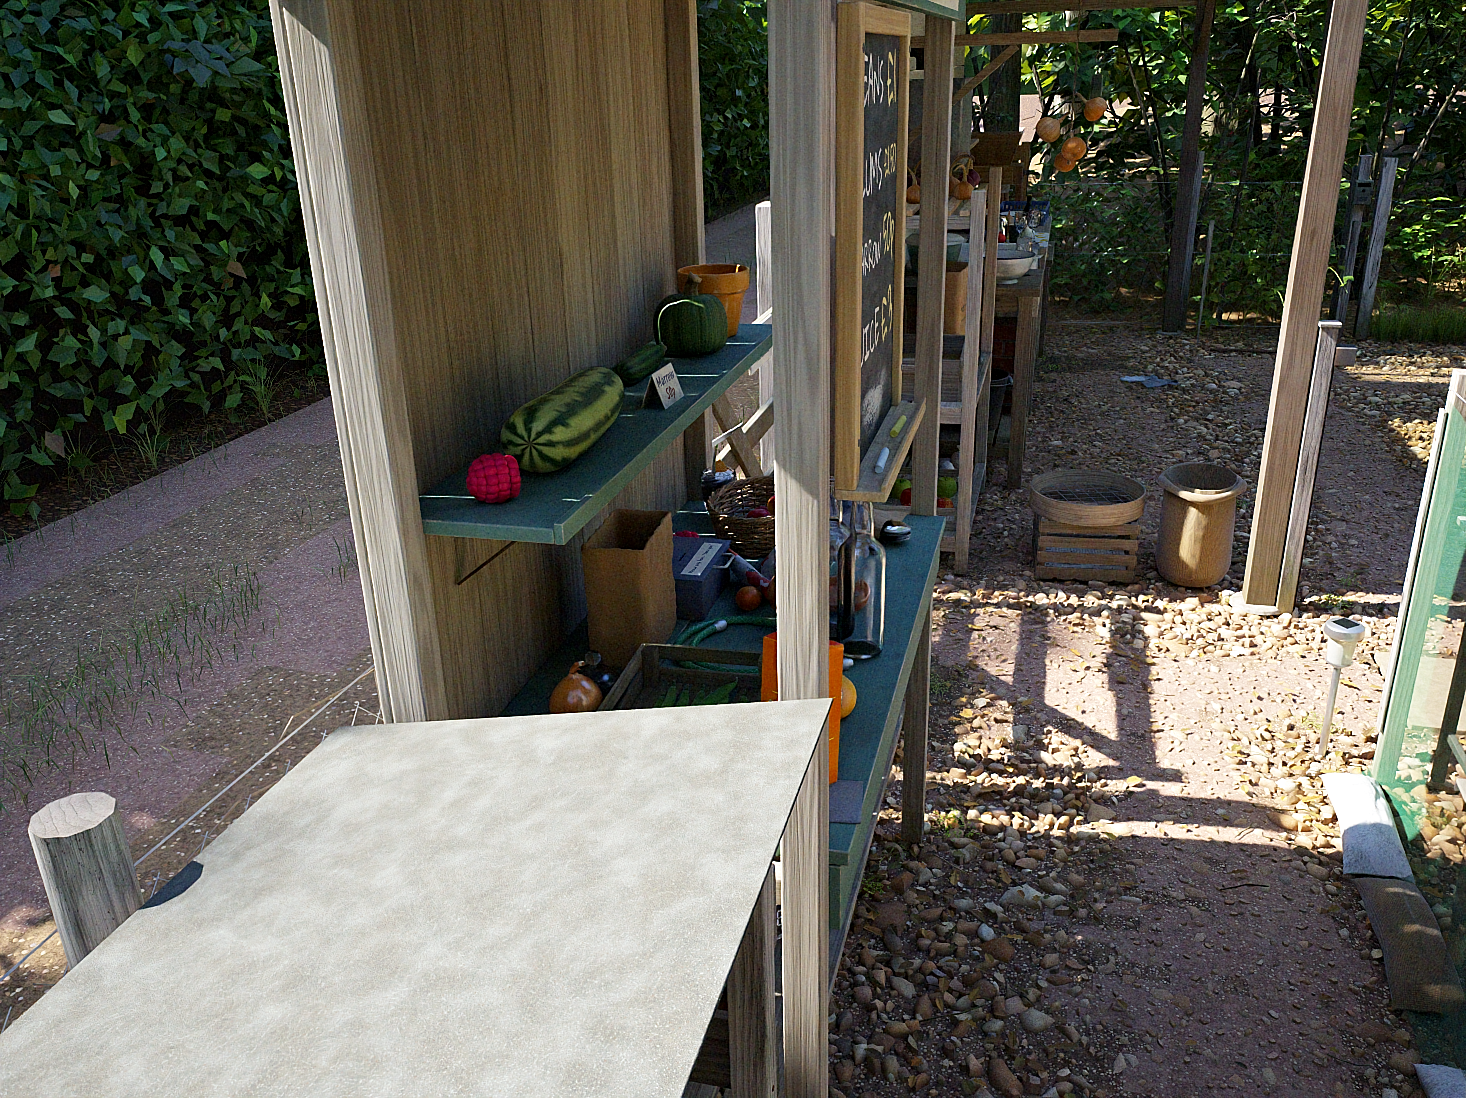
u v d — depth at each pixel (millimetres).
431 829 1159
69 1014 994
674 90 2350
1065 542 4214
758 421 3486
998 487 5215
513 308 1756
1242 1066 2195
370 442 1363
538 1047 839
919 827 2838
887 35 1333
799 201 1136
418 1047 865
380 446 1362
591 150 1998
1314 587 4182
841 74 1133
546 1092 796
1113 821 2940
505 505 1485
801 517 1257
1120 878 2728
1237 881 2699
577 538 2063
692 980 872
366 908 1052
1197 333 7900
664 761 1191
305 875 1127
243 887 1129
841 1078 2221
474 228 1622
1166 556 4193
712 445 2868
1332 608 4012
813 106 1100
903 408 1584
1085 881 2735
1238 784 3058
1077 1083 2185
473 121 1598
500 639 1795
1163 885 2686
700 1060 1426
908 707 2725
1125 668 3648
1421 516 2783
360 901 1064
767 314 3521
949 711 3447
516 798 1182
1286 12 8258
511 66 1694
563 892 1012
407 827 1173
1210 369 7062
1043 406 6382
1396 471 5251
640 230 2259
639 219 2251
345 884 1097
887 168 1406
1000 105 9845
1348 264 7184
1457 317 7331
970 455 4171
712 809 1087
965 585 4261
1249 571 3976
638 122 2205
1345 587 4141
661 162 2345
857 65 1126
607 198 2083
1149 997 2376
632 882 1005
